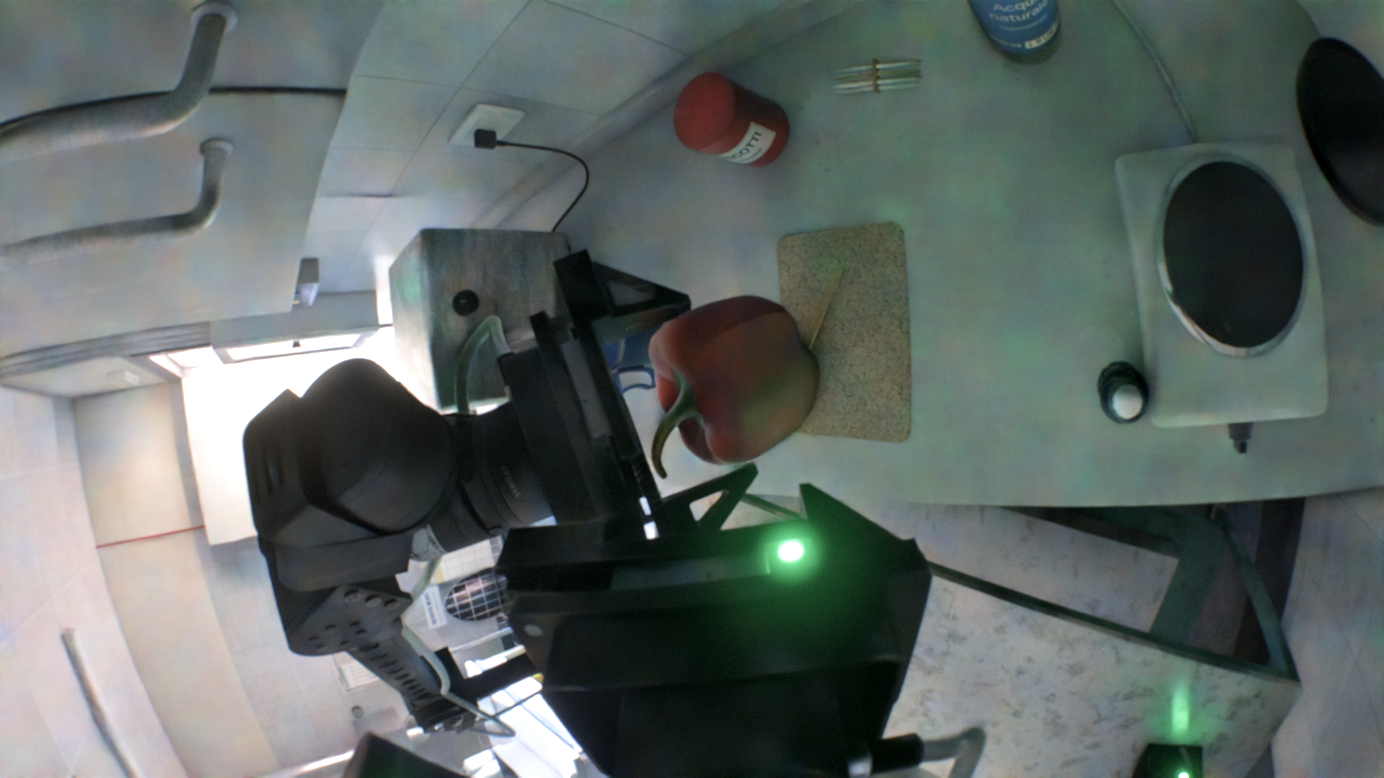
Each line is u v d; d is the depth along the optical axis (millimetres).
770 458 673
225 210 191
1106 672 415
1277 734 314
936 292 483
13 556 762
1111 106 304
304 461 157
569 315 213
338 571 171
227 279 286
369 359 172
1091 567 777
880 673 110
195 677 2069
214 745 2027
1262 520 608
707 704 95
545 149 773
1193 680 317
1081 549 795
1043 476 418
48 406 1330
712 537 129
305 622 181
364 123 594
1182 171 233
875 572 107
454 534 213
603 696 136
